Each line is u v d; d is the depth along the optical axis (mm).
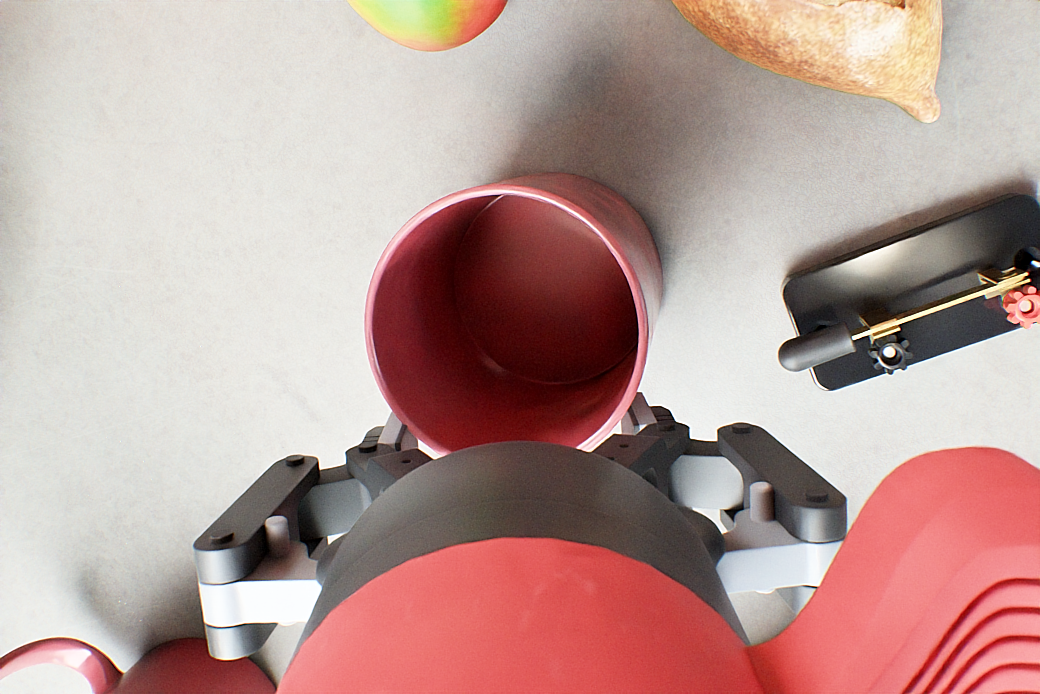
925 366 341
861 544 125
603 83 345
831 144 333
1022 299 304
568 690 97
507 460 160
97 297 402
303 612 200
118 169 389
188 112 378
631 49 341
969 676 113
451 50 353
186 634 425
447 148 361
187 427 405
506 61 350
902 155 330
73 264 401
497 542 129
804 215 340
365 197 371
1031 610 112
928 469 122
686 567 140
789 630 131
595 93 346
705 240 348
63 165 394
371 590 128
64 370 412
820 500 198
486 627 107
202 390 400
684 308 354
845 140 332
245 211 382
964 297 302
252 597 201
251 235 383
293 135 372
